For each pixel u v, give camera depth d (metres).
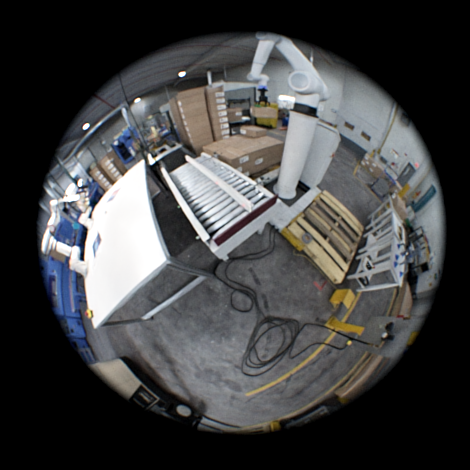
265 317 1.027
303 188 1.752
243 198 0.754
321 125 0.789
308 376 0.501
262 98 0.796
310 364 0.621
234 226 0.650
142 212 0.592
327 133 0.820
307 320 0.957
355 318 0.799
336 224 1.358
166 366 0.624
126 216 0.600
